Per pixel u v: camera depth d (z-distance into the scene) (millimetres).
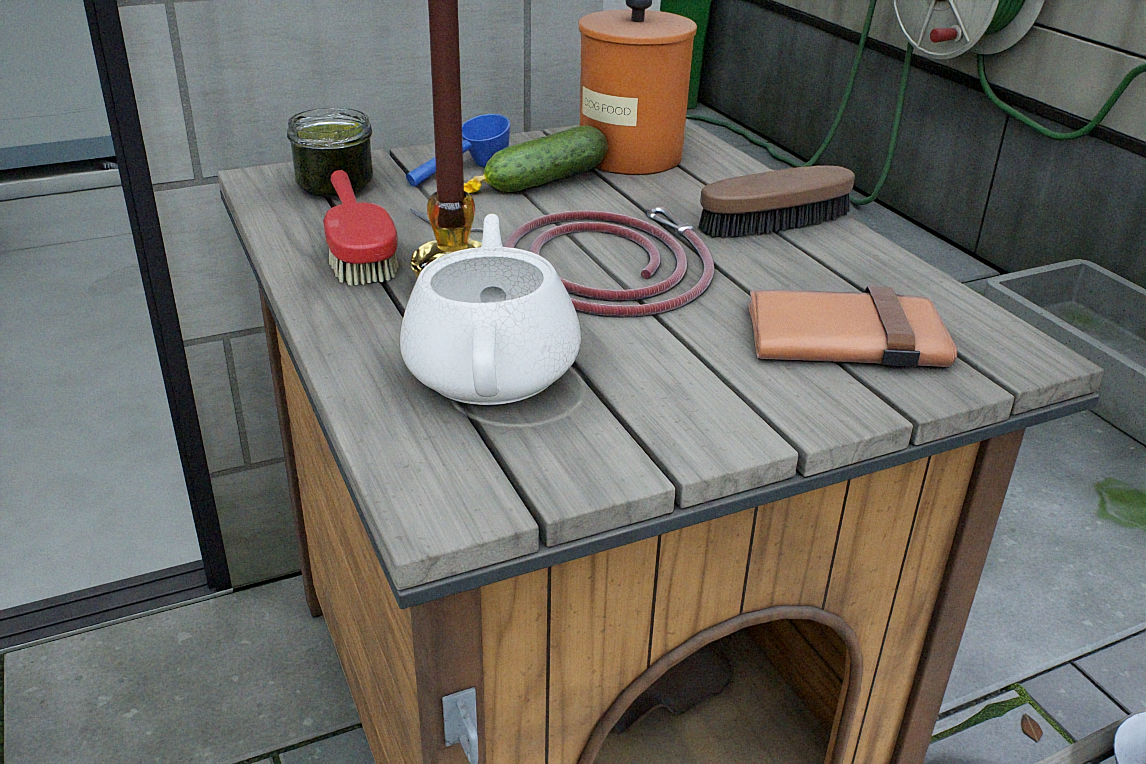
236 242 1231
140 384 1924
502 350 697
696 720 1224
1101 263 2167
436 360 707
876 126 2717
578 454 695
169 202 1176
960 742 1278
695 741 1198
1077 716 1315
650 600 782
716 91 3382
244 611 1440
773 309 828
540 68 1284
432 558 608
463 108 1268
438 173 834
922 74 2528
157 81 1108
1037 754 1265
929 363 791
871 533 858
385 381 766
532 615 736
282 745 1255
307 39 1152
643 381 774
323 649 1384
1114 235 2125
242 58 1133
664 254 963
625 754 1181
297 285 893
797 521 809
